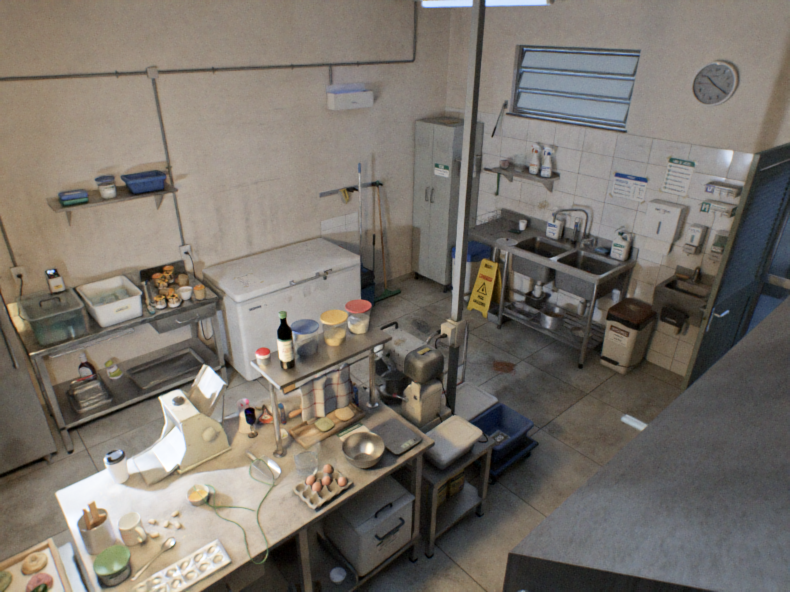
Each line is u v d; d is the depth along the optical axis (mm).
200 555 2031
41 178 3592
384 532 2668
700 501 671
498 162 5496
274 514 2215
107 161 3819
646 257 4613
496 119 5358
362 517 2624
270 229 4902
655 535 640
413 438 2601
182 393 2485
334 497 2298
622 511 723
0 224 3513
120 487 2334
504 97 5221
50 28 3345
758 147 3772
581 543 688
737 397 937
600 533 693
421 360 2839
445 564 3023
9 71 3287
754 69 3656
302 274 4407
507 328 5386
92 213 3873
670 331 4647
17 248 3642
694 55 3900
